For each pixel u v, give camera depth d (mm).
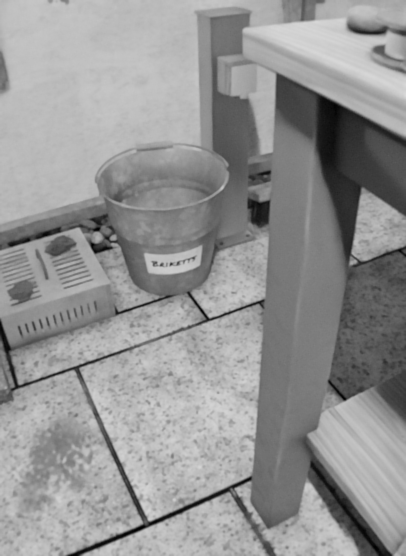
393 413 690
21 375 1083
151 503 852
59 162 1363
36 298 1139
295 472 724
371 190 394
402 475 615
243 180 1364
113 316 1223
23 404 1022
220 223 1408
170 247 1158
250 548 784
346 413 695
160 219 1098
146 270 1221
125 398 1032
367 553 764
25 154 1308
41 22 1145
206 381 1062
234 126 1261
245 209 1420
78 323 1199
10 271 1218
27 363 1109
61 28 1174
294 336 540
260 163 1661
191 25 1313
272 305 564
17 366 1103
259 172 1679
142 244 1158
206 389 1045
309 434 672
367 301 1234
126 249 1212
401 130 295
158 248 1158
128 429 974
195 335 1165
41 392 1047
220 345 1139
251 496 829
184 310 1232
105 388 1053
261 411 681
